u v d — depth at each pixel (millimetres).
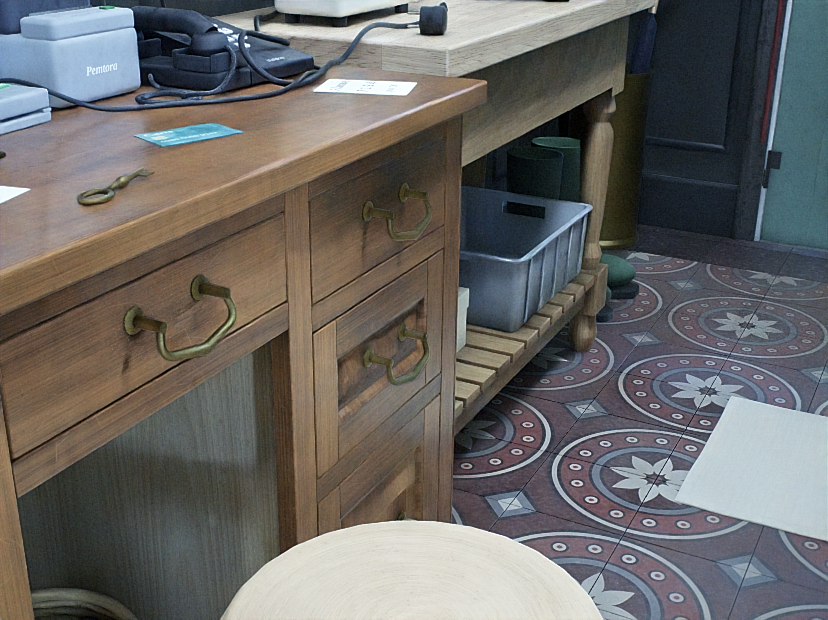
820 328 2574
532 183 2551
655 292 2783
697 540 1754
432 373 1350
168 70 1196
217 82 1166
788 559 1709
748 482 1913
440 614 863
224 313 924
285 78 1270
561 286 2229
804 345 2481
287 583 895
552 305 2160
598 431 2091
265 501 1133
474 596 883
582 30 1820
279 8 1551
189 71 1181
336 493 1175
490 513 1822
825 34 2902
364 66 1437
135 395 838
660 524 1796
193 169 886
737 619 1570
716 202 3180
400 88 1216
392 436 1281
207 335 907
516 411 2165
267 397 1082
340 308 1107
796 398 2231
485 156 2398
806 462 1980
